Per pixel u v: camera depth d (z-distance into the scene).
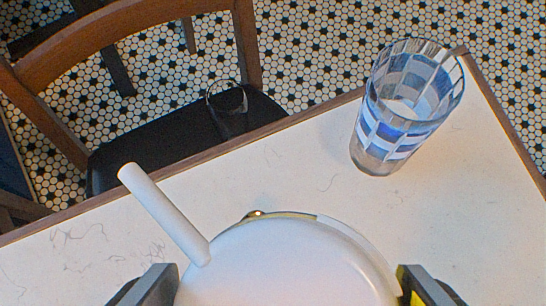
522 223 0.387
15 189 0.950
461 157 0.396
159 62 1.219
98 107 1.190
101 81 1.204
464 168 0.394
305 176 0.388
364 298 0.109
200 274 0.119
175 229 0.117
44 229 0.374
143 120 1.188
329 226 0.118
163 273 0.122
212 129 0.707
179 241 0.118
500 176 0.394
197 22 1.245
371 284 0.108
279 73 1.225
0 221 0.715
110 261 0.369
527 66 1.254
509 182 0.393
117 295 0.117
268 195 0.384
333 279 0.110
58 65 0.565
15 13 1.232
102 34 0.570
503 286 0.376
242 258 0.115
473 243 0.382
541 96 1.239
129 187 0.119
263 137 0.394
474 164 0.395
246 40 0.647
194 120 0.709
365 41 1.252
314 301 0.113
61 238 0.371
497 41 1.265
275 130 0.395
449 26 1.269
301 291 0.113
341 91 1.222
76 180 1.153
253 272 0.115
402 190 0.388
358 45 1.249
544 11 1.288
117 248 0.371
